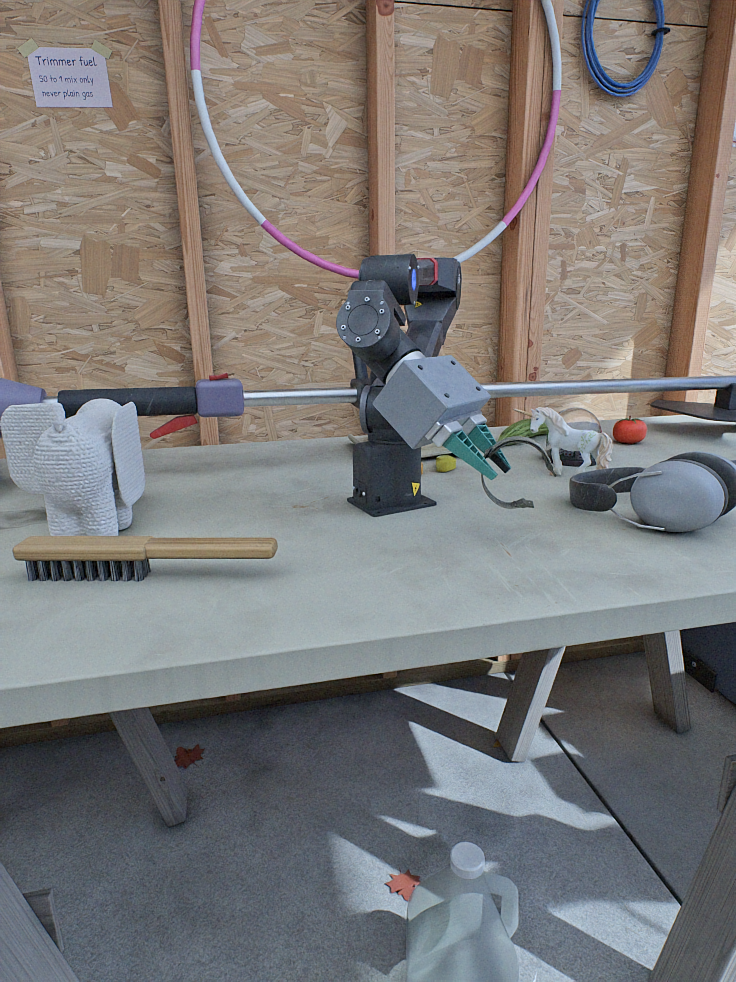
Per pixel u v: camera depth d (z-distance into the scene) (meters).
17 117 1.201
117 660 0.473
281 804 1.283
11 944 0.614
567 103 1.417
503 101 1.386
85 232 1.280
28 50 1.174
